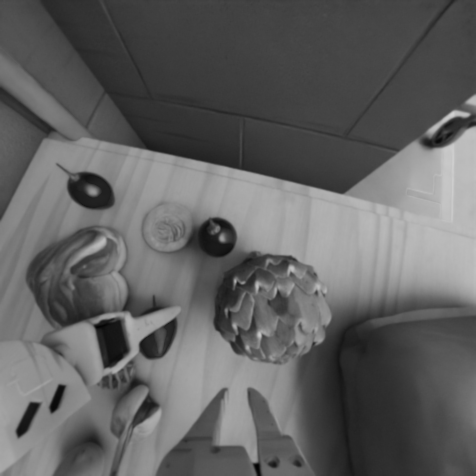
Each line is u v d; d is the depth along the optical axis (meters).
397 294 0.225
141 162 0.271
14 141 0.257
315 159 0.413
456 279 0.226
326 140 0.352
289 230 0.244
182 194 0.259
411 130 0.284
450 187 0.782
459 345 0.131
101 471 0.180
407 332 0.152
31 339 0.226
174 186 0.261
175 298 0.232
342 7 0.180
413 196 0.778
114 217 0.255
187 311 0.228
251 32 0.220
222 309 0.151
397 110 0.261
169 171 0.266
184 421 0.205
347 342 0.189
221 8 0.205
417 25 0.177
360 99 0.262
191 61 0.273
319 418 0.201
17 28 0.227
